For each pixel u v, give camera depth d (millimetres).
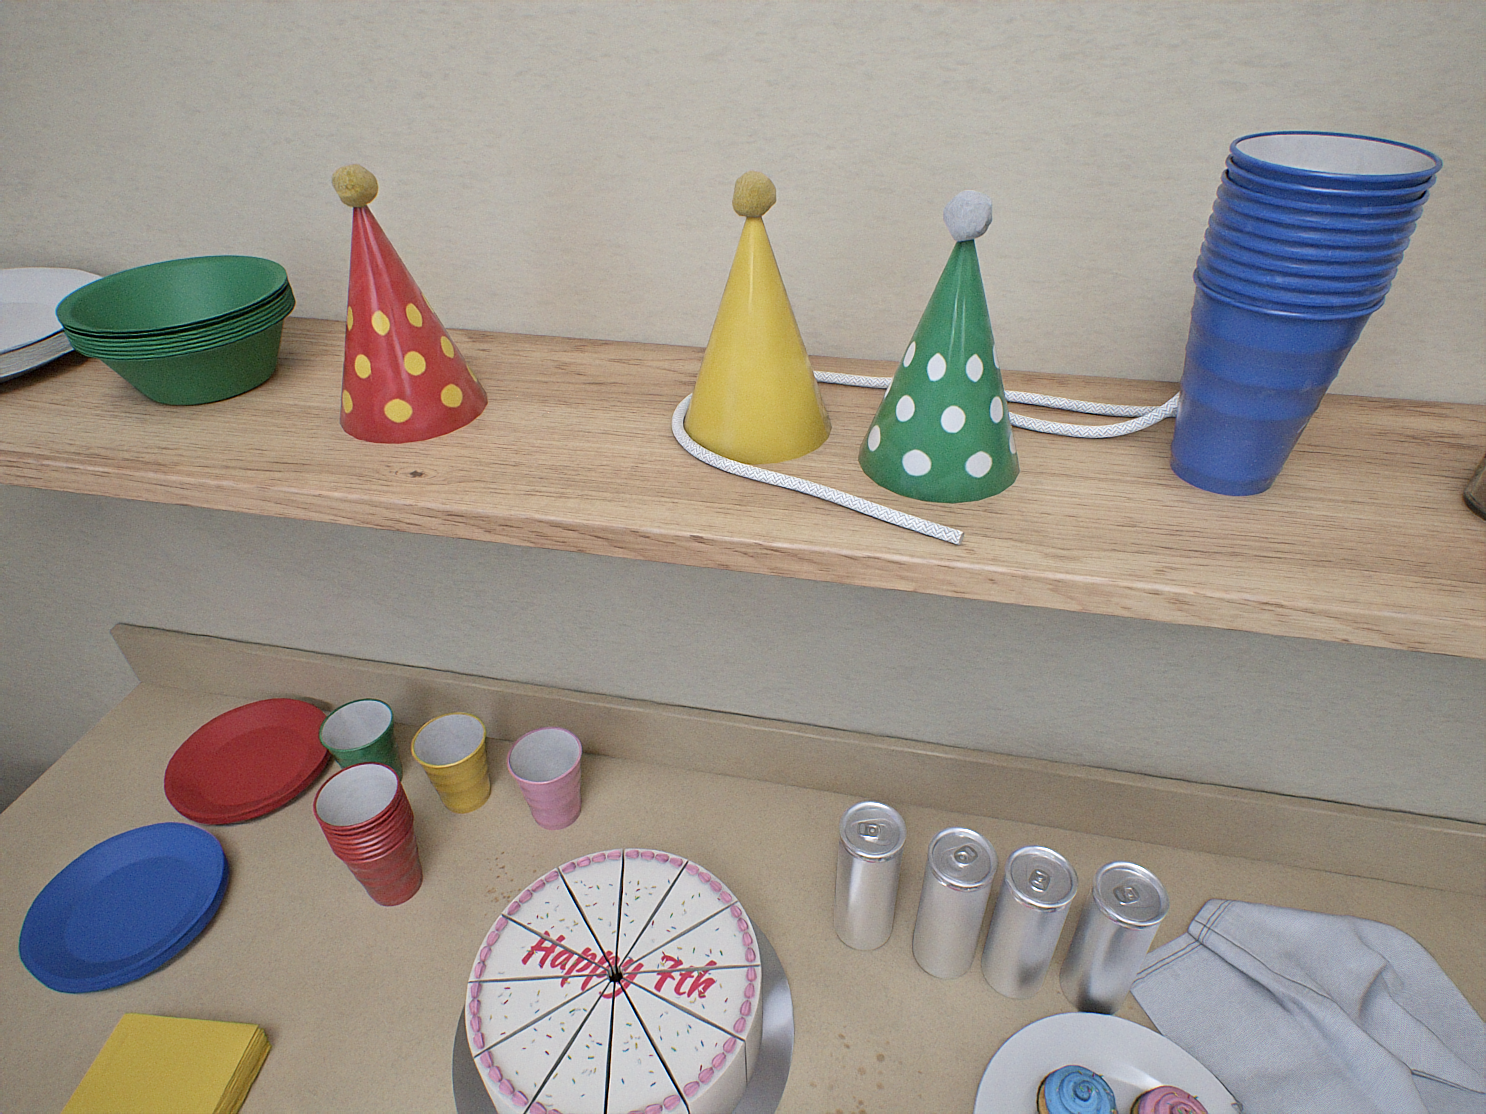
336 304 784
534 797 935
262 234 757
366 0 629
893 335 696
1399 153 464
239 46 666
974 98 587
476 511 544
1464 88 532
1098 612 493
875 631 880
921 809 994
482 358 716
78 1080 780
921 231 645
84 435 624
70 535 1050
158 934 872
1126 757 912
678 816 991
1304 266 446
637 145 650
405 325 589
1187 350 525
